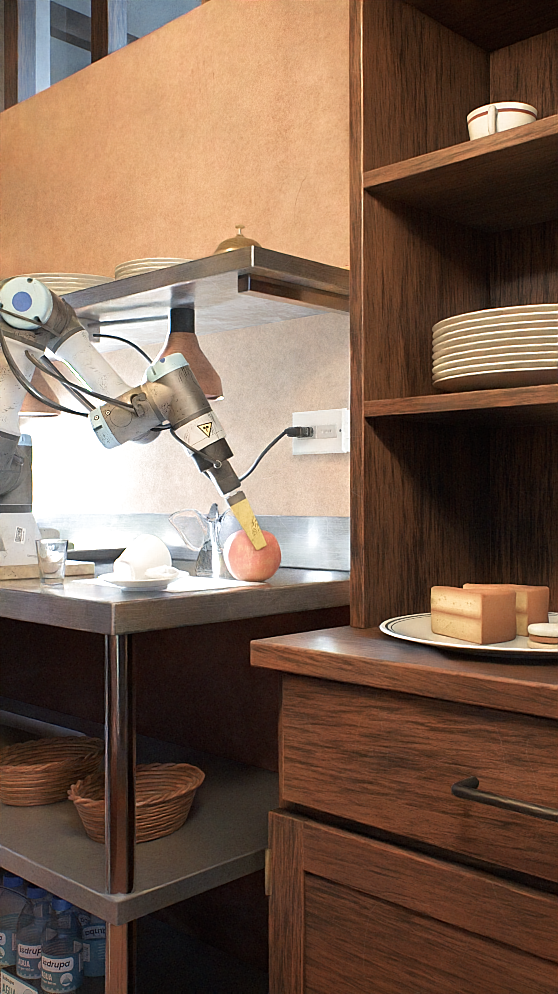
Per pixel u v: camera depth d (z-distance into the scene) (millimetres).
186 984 1664
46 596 1222
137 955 1769
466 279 1346
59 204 2177
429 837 935
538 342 1048
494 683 872
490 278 1386
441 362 1152
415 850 966
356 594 1191
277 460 1703
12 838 1362
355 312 1189
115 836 1164
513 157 1072
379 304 1205
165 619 1181
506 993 882
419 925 950
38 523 2211
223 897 1807
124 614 1136
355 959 1007
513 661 951
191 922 1871
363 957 1000
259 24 1729
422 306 1271
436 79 1292
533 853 857
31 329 1377
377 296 1202
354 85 1189
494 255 1381
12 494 1495
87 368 1474
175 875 1228
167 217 1912
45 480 2223
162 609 1177
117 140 2025
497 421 1252
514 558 1361
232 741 1787
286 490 1688
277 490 1704
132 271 1600
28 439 1521
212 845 1333
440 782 926
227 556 1376
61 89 2169
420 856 950
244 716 1764
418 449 1265
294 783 1060
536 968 861
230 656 1790
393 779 965
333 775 1020
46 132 2213
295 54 1668
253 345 1744
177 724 1897
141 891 1179
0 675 2367
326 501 1624
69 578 1450
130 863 1170
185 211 1873
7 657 2343
